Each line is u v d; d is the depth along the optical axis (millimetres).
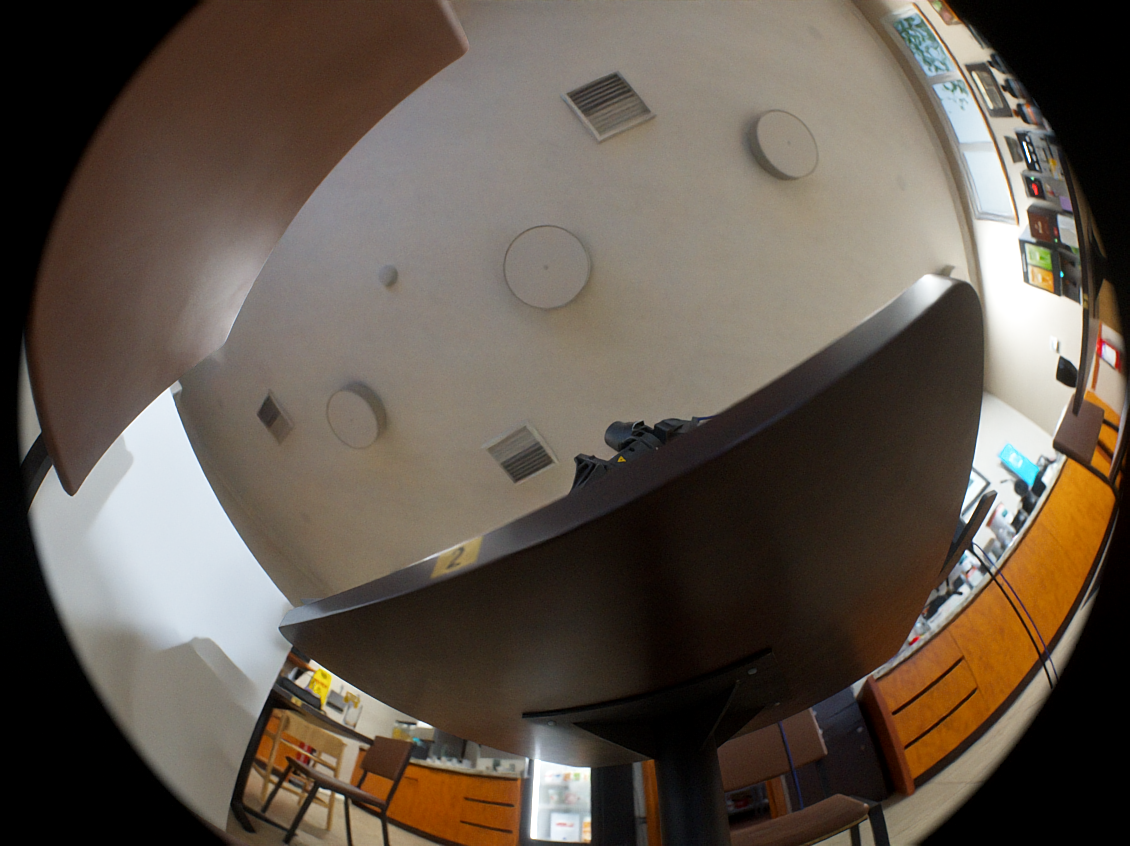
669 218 1747
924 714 506
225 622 313
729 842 112
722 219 1729
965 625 675
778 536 161
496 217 1758
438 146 1554
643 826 1149
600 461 601
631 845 937
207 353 205
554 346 2077
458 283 1917
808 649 238
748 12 983
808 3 763
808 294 1881
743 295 1915
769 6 902
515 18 1145
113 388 71
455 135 1530
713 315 1976
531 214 1754
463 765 1739
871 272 1765
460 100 1425
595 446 2357
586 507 163
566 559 165
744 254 1809
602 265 1875
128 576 133
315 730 991
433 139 1531
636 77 1364
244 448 2467
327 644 247
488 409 2252
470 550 188
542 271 1748
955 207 1336
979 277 1468
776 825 208
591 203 1726
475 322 2016
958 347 112
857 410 130
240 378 2154
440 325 2021
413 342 2064
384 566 2995
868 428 134
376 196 1661
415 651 224
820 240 1721
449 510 2623
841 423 133
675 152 1573
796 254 1779
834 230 1679
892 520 164
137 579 151
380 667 254
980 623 587
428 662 233
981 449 1663
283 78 60
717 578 174
